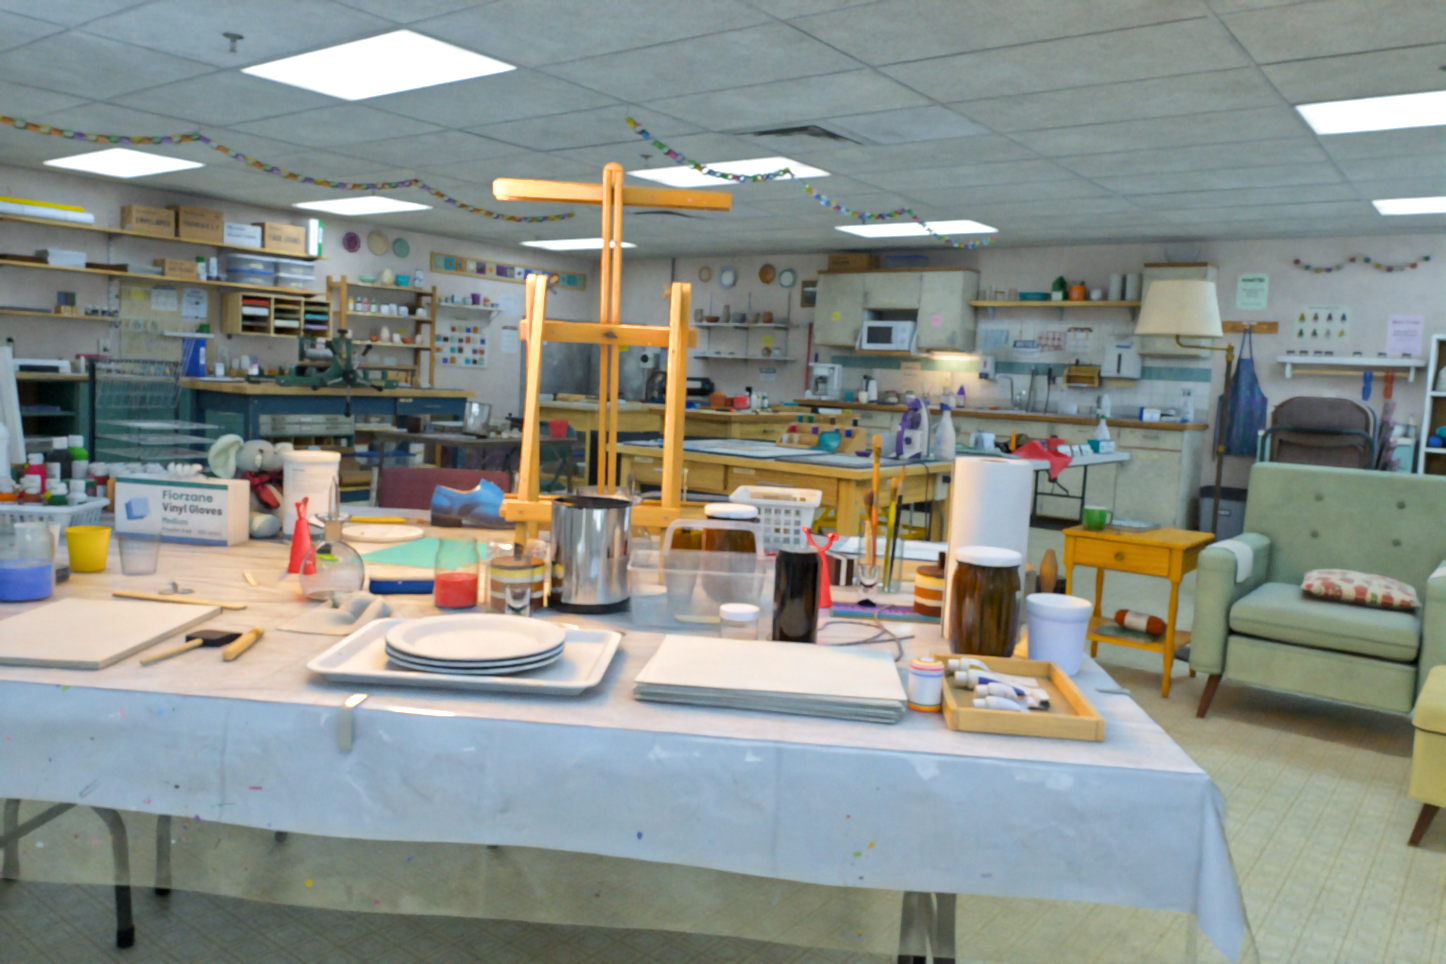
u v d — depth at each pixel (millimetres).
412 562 2038
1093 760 1135
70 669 1271
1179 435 7827
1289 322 7900
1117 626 4229
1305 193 6162
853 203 7281
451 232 10079
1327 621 3432
